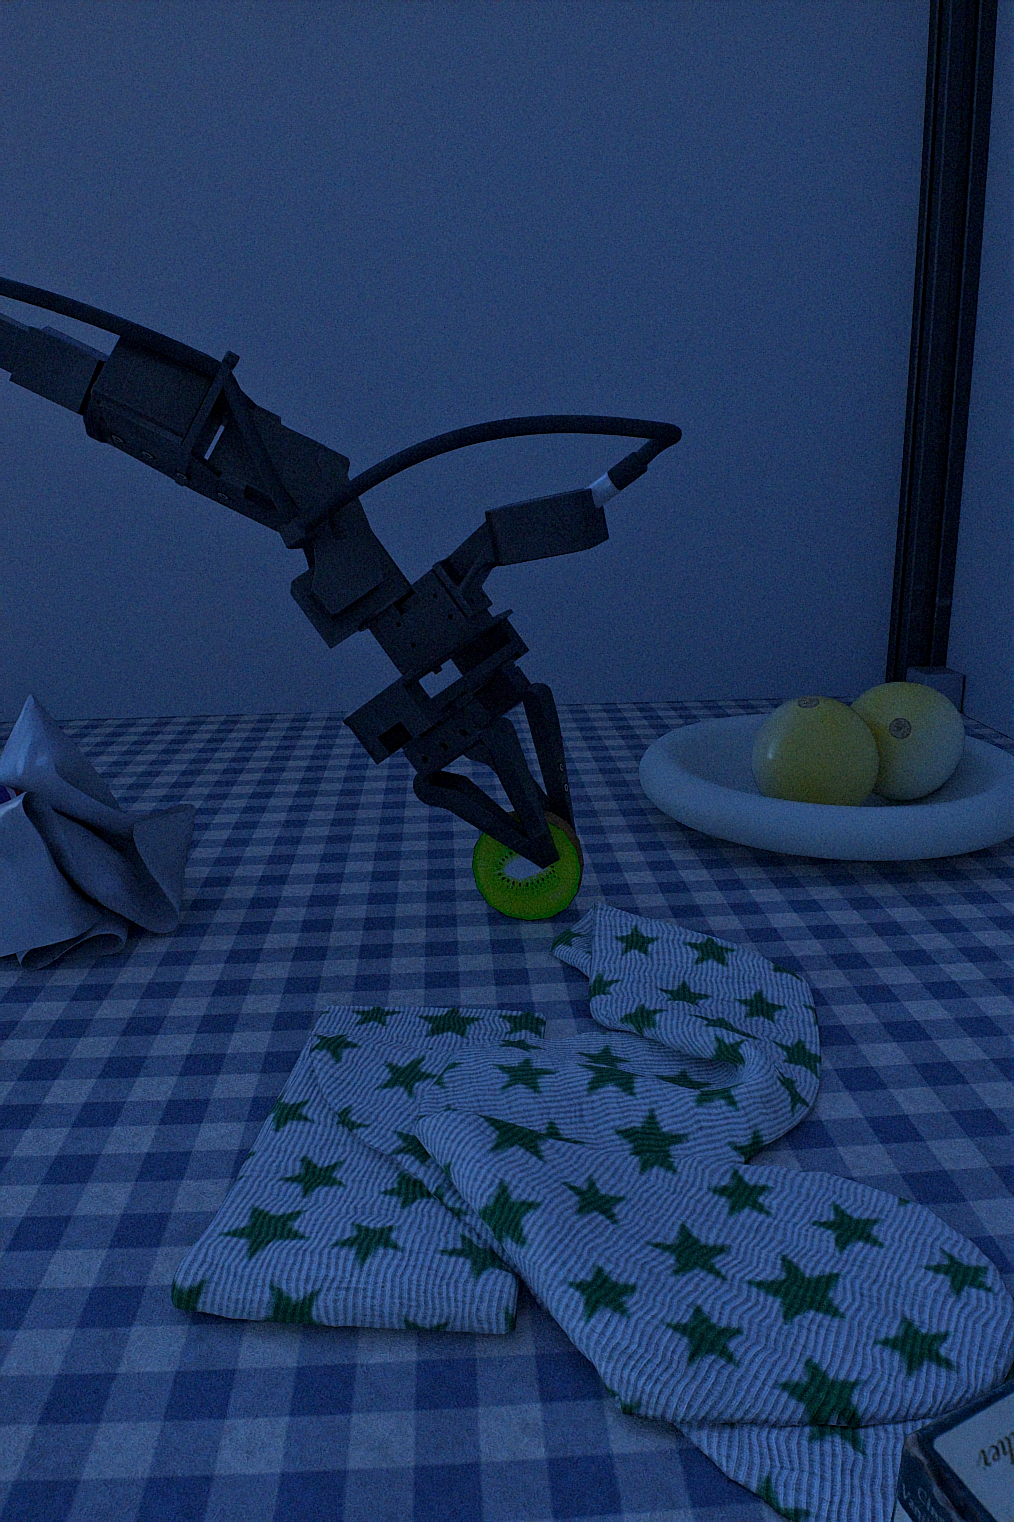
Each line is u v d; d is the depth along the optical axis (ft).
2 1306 0.941
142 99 2.688
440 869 1.955
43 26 2.624
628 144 2.786
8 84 2.658
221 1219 1.015
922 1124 1.184
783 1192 1.052
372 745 1.503
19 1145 1.173
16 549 2.993
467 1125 1.059
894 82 2.774
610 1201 1.015
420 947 1.646
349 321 2.875
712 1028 1.267
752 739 2.419
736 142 2.799
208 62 2.673
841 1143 1.156
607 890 1.848
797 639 3.198
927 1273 0.938
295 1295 0.913
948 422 2.931
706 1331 0.867
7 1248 1.014
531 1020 1.408
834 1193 1.053
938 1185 1.083
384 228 2.813
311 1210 1.028
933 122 2.763
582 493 1.490
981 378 2.830
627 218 2.839
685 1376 0.824
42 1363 0.879
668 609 3.150
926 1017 1.410
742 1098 1.146
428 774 1.612
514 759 1.582
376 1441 0.807
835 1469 0.762
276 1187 1.071
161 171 2.740
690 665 3.202
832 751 1.963
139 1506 0.752
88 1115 1.228
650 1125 1.139
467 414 2.962
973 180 2.735
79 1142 1.178
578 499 1.486
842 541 3.121
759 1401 0.812
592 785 2.431
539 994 1.496
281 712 3.173
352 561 1.595
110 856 1.750
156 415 1.488
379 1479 0.775
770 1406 0.808
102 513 2.980
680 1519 0.739
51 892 1.573
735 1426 0.802
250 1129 1.201
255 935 1.696
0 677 3.094
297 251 2.817
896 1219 1.017
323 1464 0.787
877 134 2.810
